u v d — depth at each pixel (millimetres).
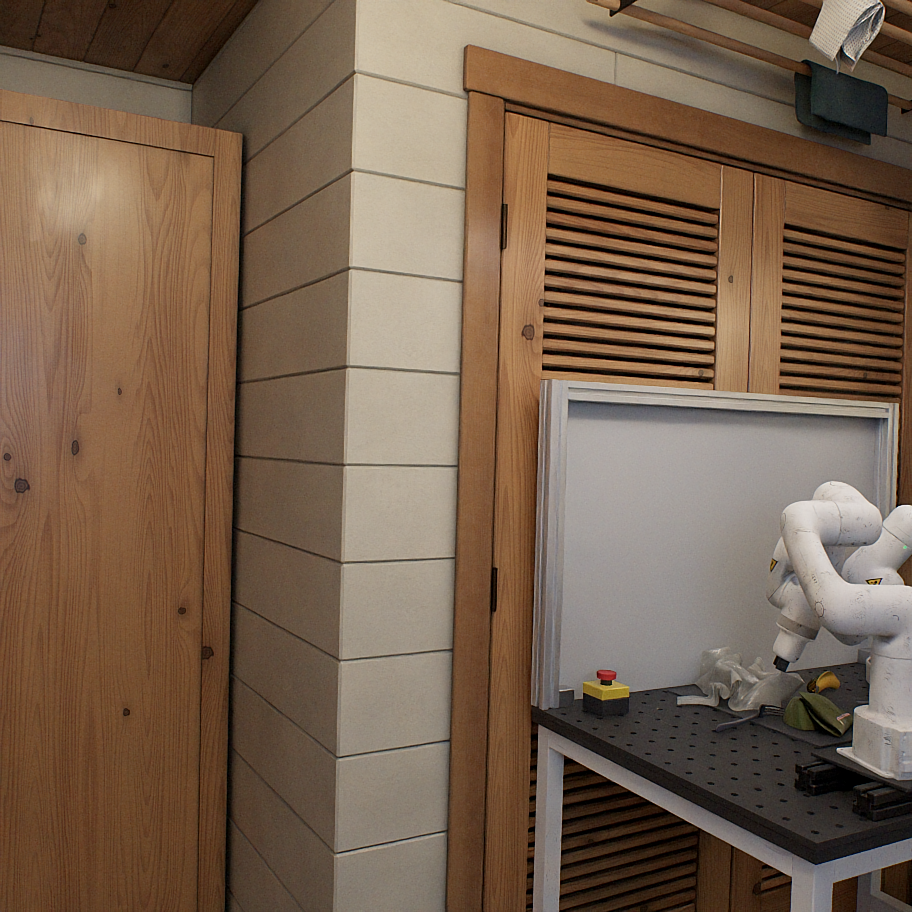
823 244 2404
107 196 2167
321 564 1839
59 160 2112
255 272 2241
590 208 2019
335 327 1794
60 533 2135
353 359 1745
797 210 2339
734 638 2160
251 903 2195
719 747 1657
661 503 2047
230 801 2355
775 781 1491
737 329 2242
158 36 2494
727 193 2215
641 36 2076
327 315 1833
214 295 2291
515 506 1933
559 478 1872
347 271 1750
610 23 2031
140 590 2228
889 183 2495
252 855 2192
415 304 1807
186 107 2833
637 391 1958
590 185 2037
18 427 2085
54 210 2110
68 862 2159
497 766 1927
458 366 1859
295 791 1944
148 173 2212
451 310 1848
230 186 2304
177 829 2286
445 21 1825
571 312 2000
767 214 2285
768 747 1663
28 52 2607
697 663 2108
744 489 2162
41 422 2108
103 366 2173
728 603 2148
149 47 2567
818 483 2278
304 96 1971
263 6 2233
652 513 2036
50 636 2129
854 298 2468
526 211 1928
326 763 1797
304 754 1901
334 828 1758
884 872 2595
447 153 1835
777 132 2272
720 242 2208
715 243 2210
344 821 1761
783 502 2223
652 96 2068
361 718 1773
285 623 2015
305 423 1929
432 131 1817
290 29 2058
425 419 1826
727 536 2141
